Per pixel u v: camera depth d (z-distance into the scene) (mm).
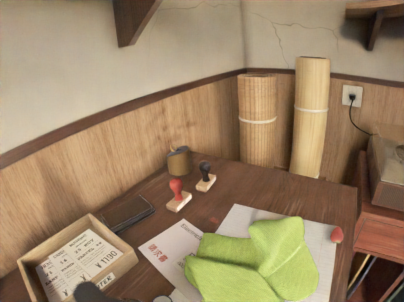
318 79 513
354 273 632
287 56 847
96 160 449
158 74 552
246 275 276
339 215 376
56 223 384
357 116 776
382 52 615
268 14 802
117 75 452
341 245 313
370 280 687
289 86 899
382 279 584
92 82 406
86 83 395
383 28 580
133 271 318
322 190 453
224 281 274
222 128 884
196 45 653
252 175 540
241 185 507
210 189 505
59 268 303
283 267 294
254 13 832
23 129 308
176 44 581
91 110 419
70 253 334
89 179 441
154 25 500
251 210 426
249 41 908
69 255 330
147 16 364
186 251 347
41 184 350
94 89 414
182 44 601
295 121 615
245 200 457
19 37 266
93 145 436
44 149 347
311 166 630
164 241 370
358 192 590
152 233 394
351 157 859
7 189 295
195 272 291
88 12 351
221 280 276
